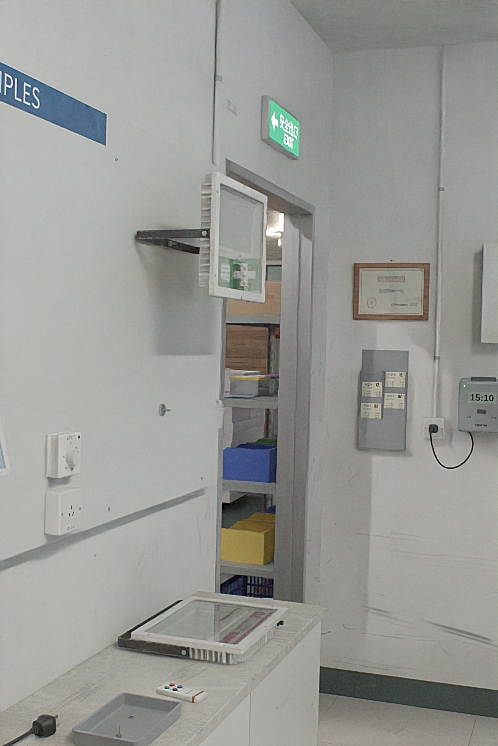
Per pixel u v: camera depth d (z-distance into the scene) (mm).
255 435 9137
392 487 3960
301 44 3559
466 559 3860
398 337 3938
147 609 2427
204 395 2629
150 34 2330
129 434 2197
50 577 1969
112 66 2149
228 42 2837
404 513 3944
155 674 2038
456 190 3844
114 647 2212
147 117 2332
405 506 3942
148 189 2248
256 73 3086
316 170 3812
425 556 3918
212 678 2023
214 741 1855
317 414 3948
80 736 1657
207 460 2666
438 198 3870
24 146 1743
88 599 2127
